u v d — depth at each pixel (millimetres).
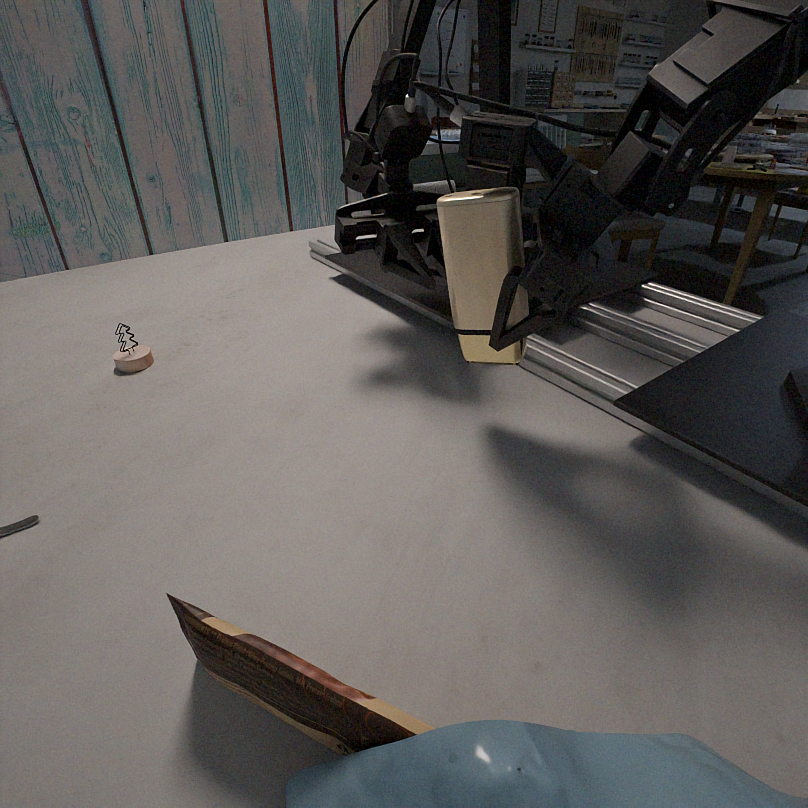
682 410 414
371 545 335
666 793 171
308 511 362
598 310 617
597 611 292
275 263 876
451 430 449
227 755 226
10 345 596
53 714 238
